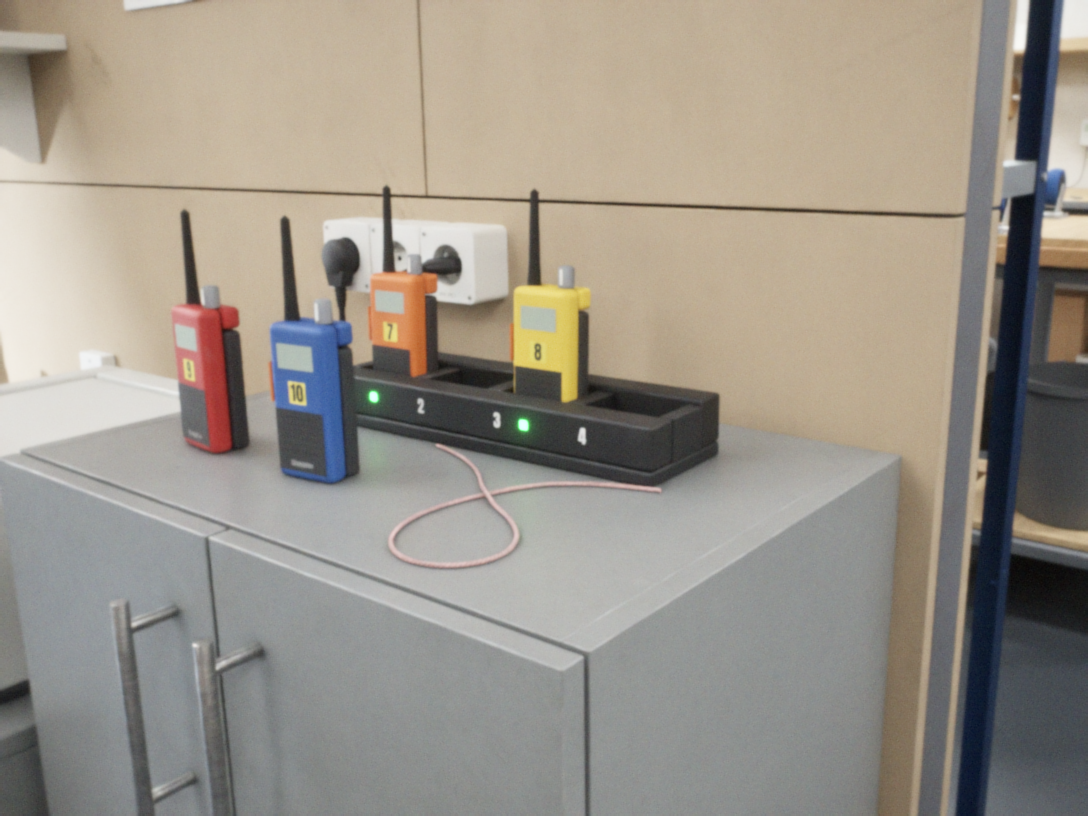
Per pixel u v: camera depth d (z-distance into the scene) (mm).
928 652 868
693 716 616
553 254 1011
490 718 547
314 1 1145
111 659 803
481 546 654
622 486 753
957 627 923
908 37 768
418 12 1058
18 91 1535
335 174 1180
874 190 806
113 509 753
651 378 970
